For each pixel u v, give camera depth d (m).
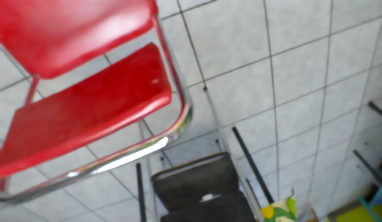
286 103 1.567
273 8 1.119
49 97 0.459
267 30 1.190
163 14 1.022
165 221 0.861
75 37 0.564
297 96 1.551
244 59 1.271
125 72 0.421
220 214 0.827
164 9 1.009
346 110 1.798
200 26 1.098
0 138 1.203
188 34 1.110
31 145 0.379
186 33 1.104
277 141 1.812
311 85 1.519
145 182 1.743
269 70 1.358
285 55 1.317
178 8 1.020
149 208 1.992
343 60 1.447
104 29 0.572
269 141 1.785
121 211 1.929
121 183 1.688
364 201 3.212
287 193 2.474
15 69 0.997
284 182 2.285
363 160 2.157
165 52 0.459
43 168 1.419
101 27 0.566
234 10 1.084
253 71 1.336
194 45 1.153
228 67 1.280
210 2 1.035
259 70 1.341
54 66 0.596
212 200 0.883
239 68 1.301
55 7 0.507
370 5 1.228
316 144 1.994
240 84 1.373
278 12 1.138
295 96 1.547
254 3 1.083
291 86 1.480
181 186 1.076
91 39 0.579
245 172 1.977
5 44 0.531
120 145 1.450
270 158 1.938
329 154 2.176
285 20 1.175
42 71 0.595
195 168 1.020
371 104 1.787
